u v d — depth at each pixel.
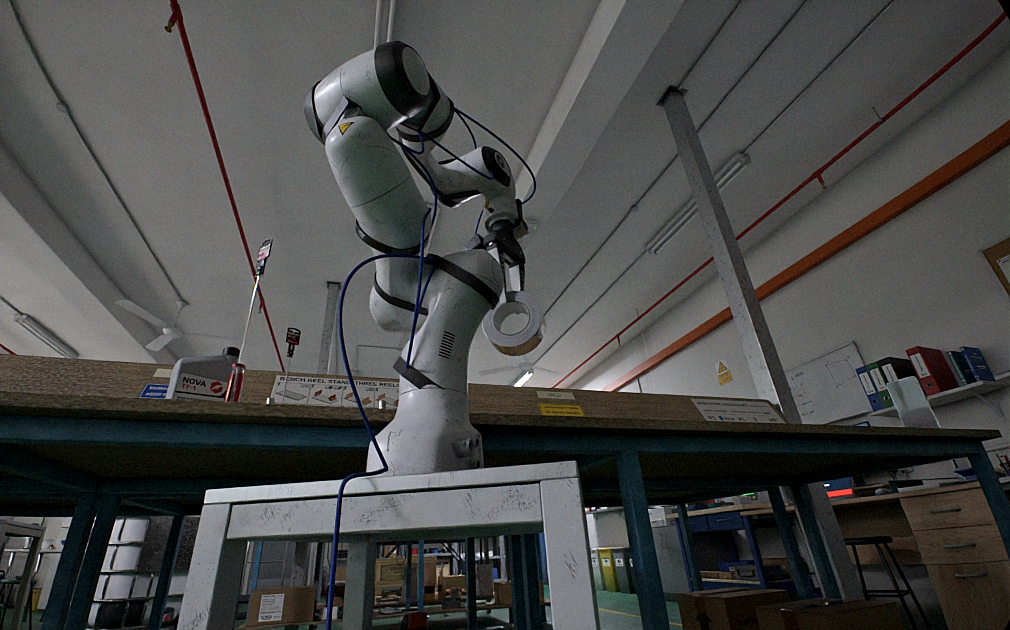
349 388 1.424
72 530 1.049
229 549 0.476
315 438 0.744
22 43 2.422
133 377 1.251
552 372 6.492
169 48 2.523
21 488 1.053
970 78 2.921
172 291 4.785
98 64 2.576
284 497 0.477
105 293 4.454
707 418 1.755
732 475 1.661
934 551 2.327
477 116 3.043
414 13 2.433
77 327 5.395
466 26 2.509
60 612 0.977
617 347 6.742
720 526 3.810
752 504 3.589
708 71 2.822
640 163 3.491
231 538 0.472
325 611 3.197
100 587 3.605
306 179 3.468
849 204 3.672
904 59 2.796
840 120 3.203
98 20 2.362
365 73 0.629
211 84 2.731
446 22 2.484
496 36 2.568
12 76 2.587
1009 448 2.438
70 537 1.042
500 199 1.052
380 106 0.648
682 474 1.556
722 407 1.841
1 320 5.153
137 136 3.032
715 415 1.784
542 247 4.414
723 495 2.099
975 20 2.557
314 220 3.895
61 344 5.713
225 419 0.703
